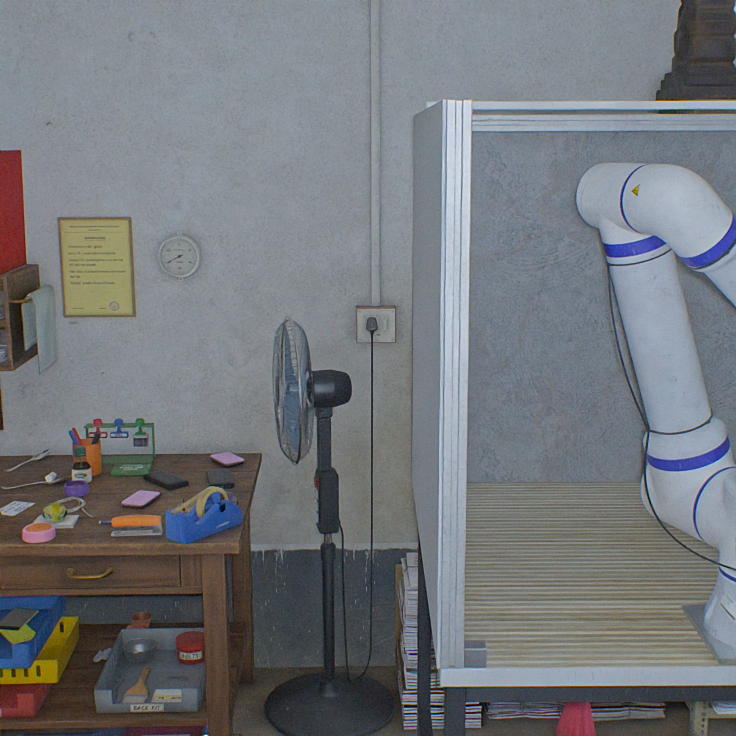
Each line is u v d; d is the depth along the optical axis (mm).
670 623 2034
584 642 1958
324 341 3445
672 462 2023
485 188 2729
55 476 3224
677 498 2052
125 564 2761
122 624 3488
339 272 3402
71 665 3215
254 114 3299
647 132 2703
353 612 3631
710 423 2030
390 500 3556
